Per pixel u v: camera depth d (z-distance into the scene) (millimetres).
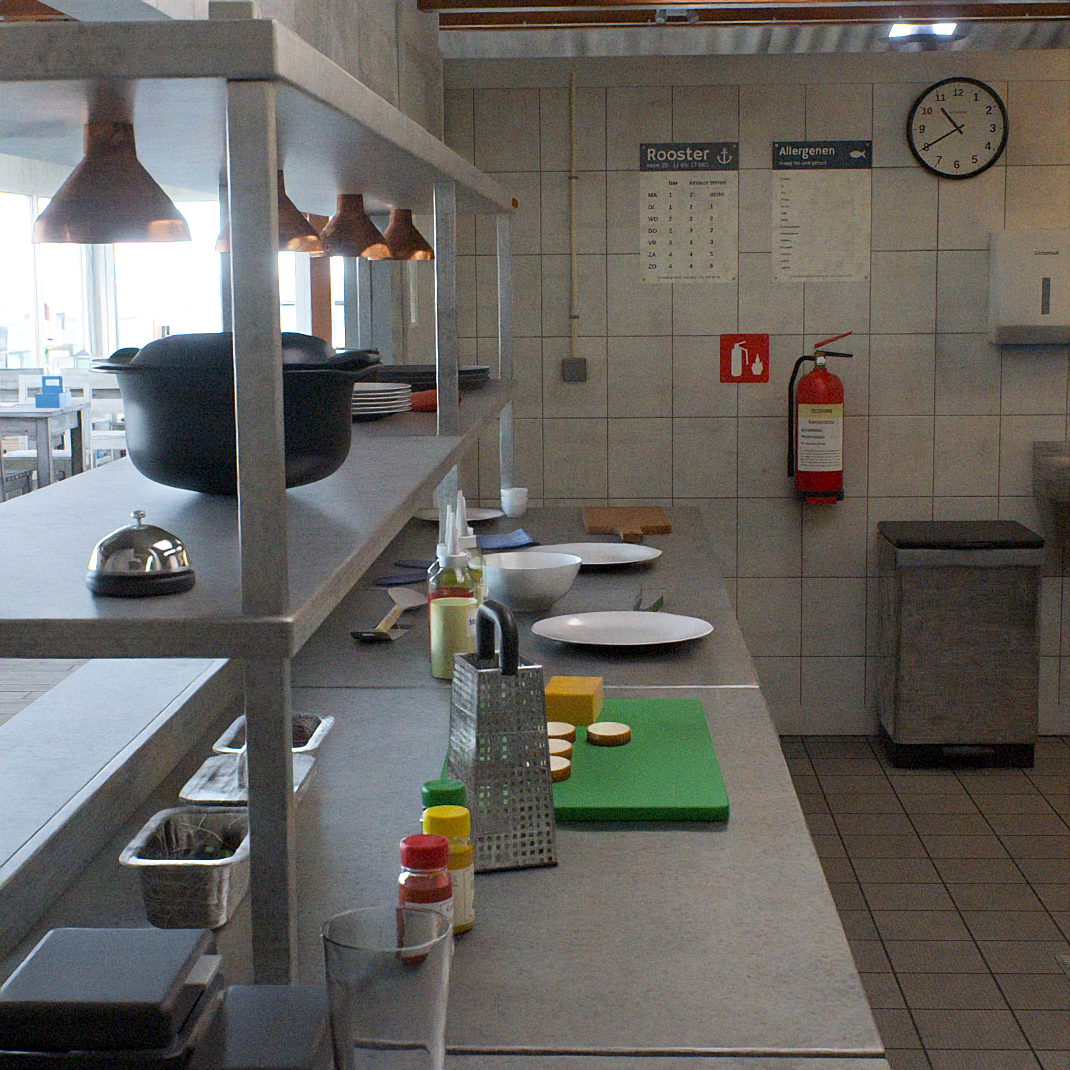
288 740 1436
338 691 2569
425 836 1546
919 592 5606
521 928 1632
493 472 6047
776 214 5901
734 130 5875
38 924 1654
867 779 5571
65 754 2004
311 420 2143
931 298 5917
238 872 1659
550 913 1669
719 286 5940
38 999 1128
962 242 5890
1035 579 5587
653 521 4146
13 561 1694
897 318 5929
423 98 5681
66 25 1348
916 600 5610
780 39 9614
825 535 6028
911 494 5999
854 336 5942
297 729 2137
